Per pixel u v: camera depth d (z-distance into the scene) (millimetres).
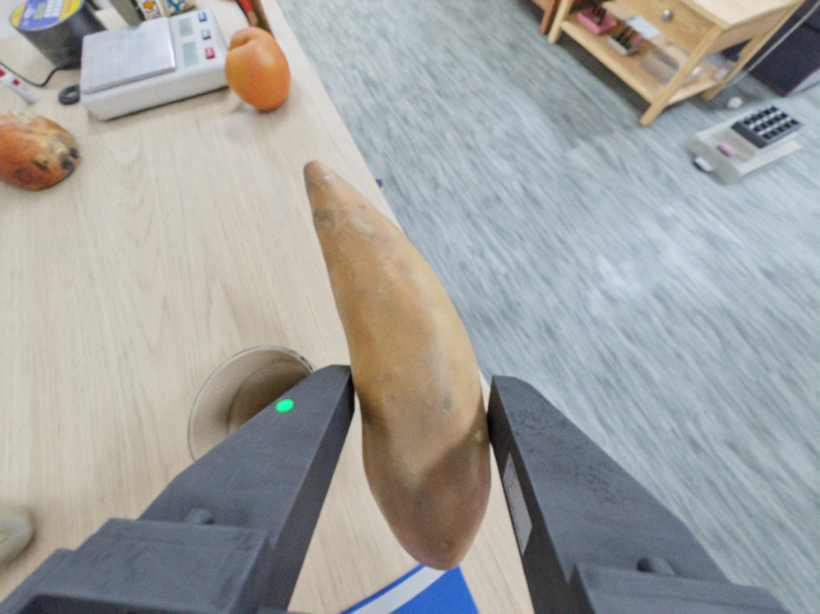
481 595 216
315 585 222
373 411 107
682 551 63
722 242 1258
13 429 272
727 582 58
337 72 1780
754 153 1430
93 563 52
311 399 105
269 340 294
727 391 1040
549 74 1700
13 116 353
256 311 306
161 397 277
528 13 1931
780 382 1045
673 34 1270
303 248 332
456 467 105
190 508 68
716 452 973
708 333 1118
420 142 1540
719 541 887
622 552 62
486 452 114
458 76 1724
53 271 333
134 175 383
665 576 53
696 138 1479
